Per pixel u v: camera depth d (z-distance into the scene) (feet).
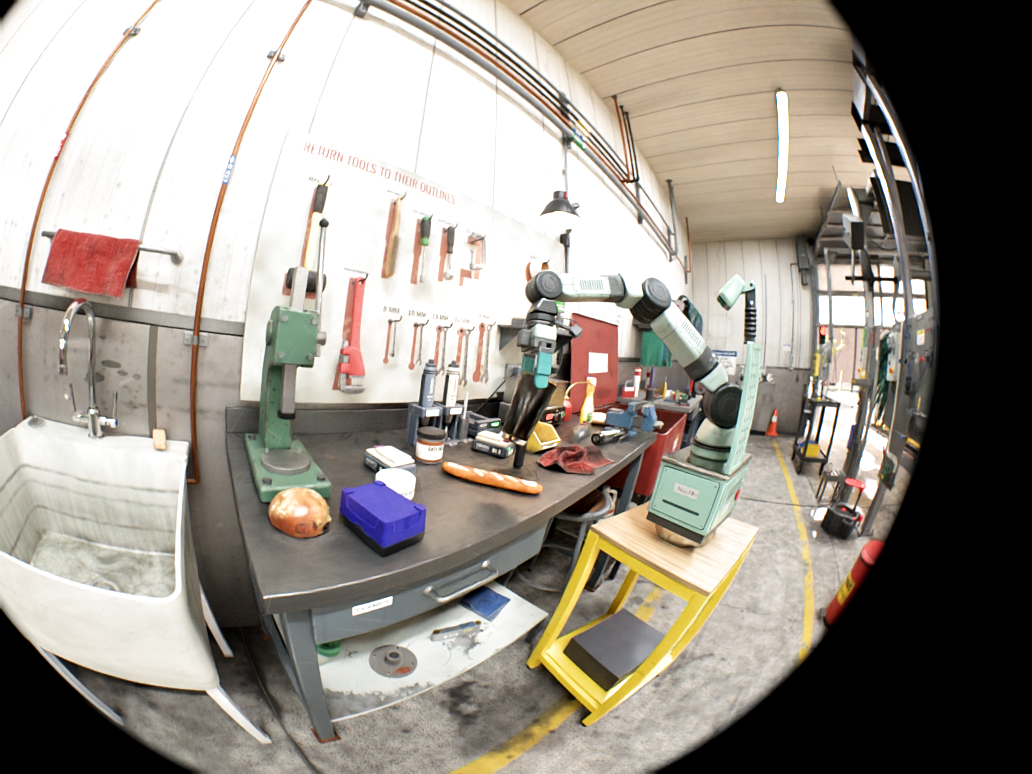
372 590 1.082
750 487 5.426
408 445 2.997
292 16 2.536
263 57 2.455
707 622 1.695
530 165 4.992
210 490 2.345
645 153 9.526
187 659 0.570
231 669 1.443
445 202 3.774
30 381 1.261
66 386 1.547
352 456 2.528
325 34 2.821
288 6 2.473
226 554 2.334
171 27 1.715
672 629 0.999
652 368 6.512
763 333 11.729
